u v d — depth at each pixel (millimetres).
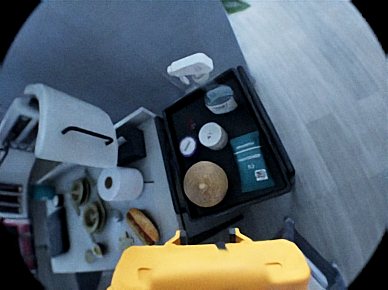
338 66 1124
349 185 965
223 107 502
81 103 515
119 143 658
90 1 599
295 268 153
